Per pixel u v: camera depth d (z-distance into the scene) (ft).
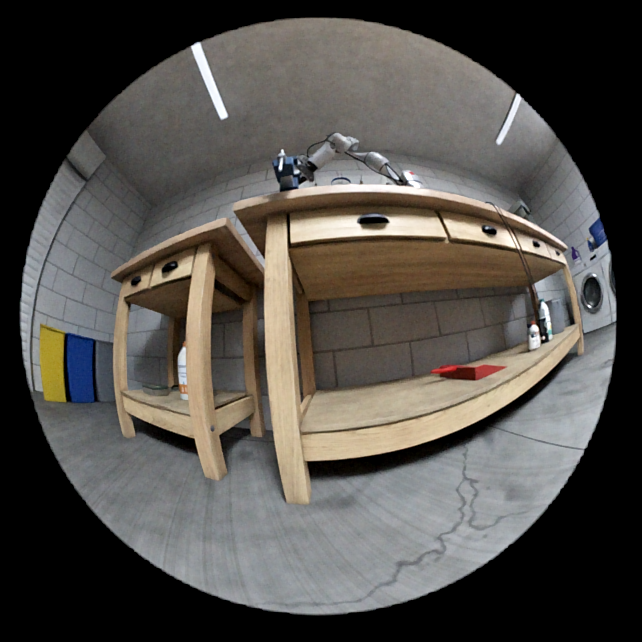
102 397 2.155
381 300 3.362
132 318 3.762
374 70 1.443
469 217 1.533
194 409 1.417
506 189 4.233
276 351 1.343
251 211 1.556
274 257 1.530
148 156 2.737
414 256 1.811
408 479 1.147
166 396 1.912
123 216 3.581
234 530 0.573
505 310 3.074
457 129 2.783
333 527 0.708
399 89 1.990
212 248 1.894
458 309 3.200
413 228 1.513
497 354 2.462
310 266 1.933
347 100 2.765
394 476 1.263
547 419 0.642
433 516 0.555
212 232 1.723
